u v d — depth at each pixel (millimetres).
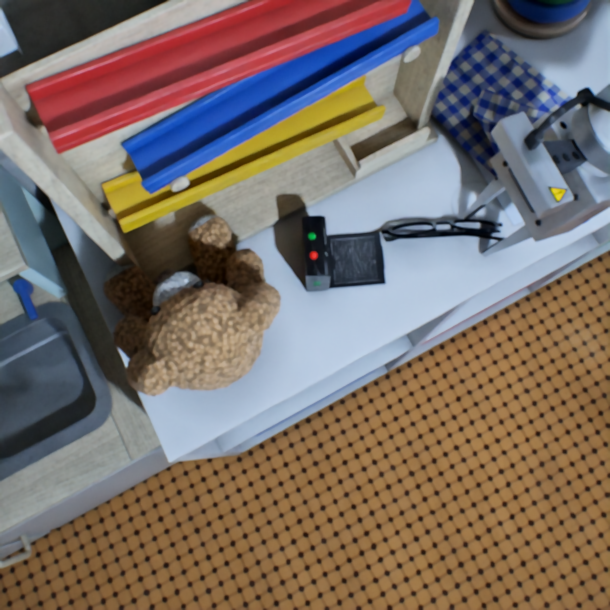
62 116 499
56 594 1401
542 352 1525
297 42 524
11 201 766
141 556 1418
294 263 793
